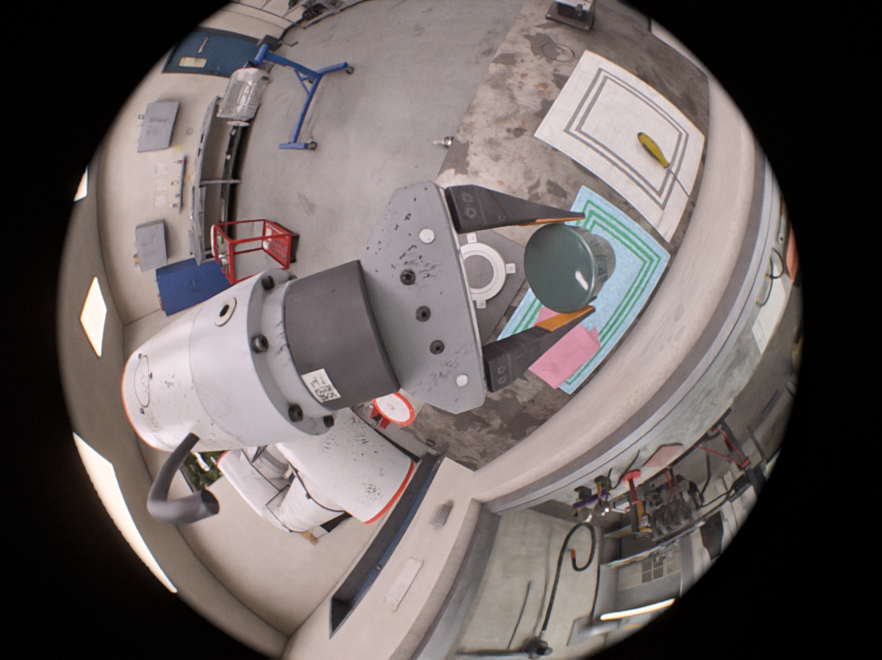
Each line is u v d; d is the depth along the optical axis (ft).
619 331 1.274
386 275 0.237
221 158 6.114
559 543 5.226
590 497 1.670
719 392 0.727
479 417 2.178
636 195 0.878
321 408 0.217
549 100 0.857
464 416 2.260
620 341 1.301
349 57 3.051
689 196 0.597
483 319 1.728
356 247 5.602
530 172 1.192
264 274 0.211
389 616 0.744
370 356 0.205
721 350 0.434
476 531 1.660
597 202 1.051
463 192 0.257
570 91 0.734
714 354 0.474
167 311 6.319
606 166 0.910
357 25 2.176
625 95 0.506
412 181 4.305
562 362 1.556
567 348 1.497
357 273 0.221
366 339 0.201
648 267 1.010
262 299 0.197
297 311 0.196
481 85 0.989
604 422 1.106
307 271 6.877
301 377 0.193
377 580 1.769
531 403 1.852
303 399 0.198
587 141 0.892
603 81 0.535
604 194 1.010
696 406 0.943
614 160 0.856
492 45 1.986
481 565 1.226
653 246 0.937
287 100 4.449
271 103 4.752
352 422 0.513
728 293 0.384
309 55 3.171
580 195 1.091
